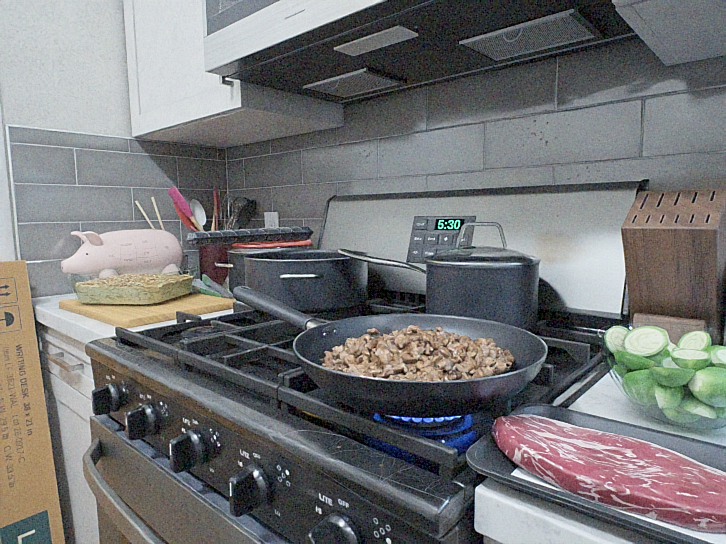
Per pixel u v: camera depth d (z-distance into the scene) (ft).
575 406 1.793
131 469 2.501
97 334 3.052
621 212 2.625
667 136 2.695
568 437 1.376
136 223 4.922
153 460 2.354
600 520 1.129
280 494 1.688
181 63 4.090
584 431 1.417
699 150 2.602
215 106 3.771
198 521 2.044
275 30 2.756
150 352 2.755
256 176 5.285
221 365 2.128
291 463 1.613
